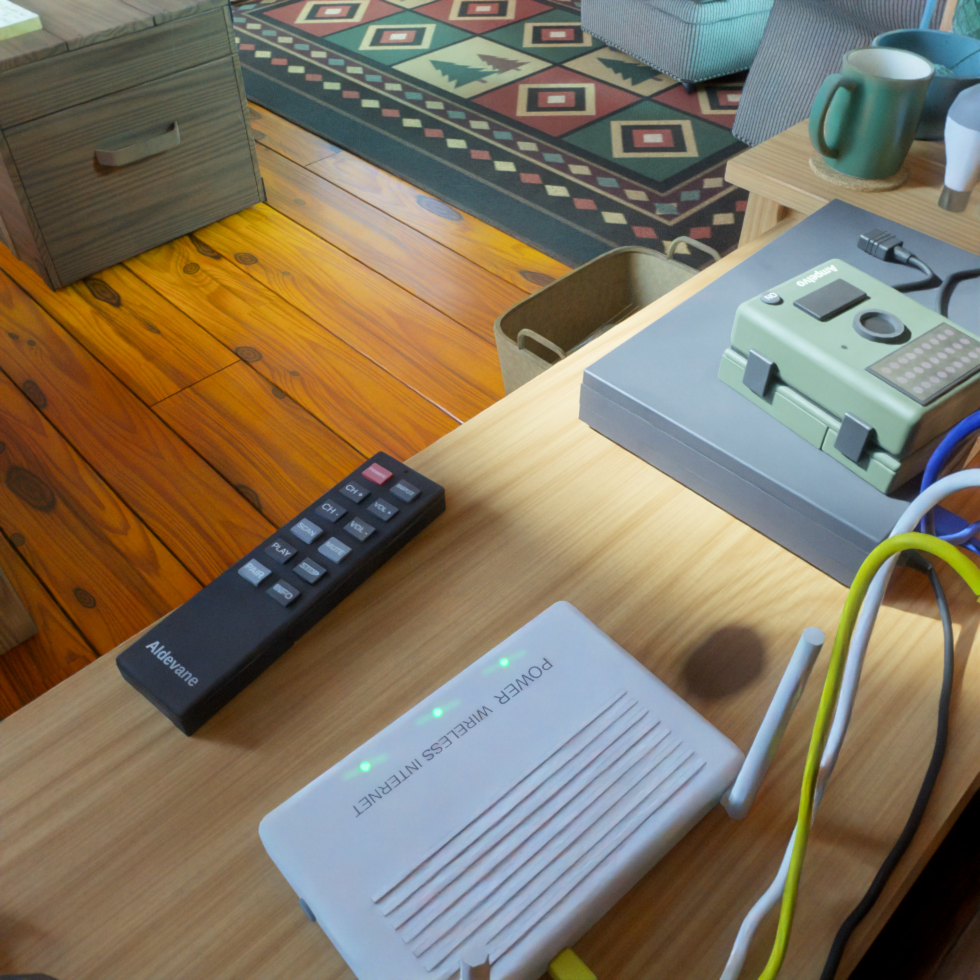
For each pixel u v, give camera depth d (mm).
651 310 708
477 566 529
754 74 2017
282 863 380
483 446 600
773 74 1971
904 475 497
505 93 2431
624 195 2037
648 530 548
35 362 1632
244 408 1541
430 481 548
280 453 1464
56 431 1503
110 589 1271
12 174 1586
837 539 499
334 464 1446
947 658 476
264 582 494
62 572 1292
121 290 1792
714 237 1912
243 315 1730
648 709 427
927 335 507
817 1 1763
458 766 407
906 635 494
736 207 2001
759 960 379
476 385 1582
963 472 300
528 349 1483
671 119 2318
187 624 475
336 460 1452
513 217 1969
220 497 1396
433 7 2915
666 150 2194
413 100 2400
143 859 409
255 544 1329
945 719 453
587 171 2117
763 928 388
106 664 482
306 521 523
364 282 1807
